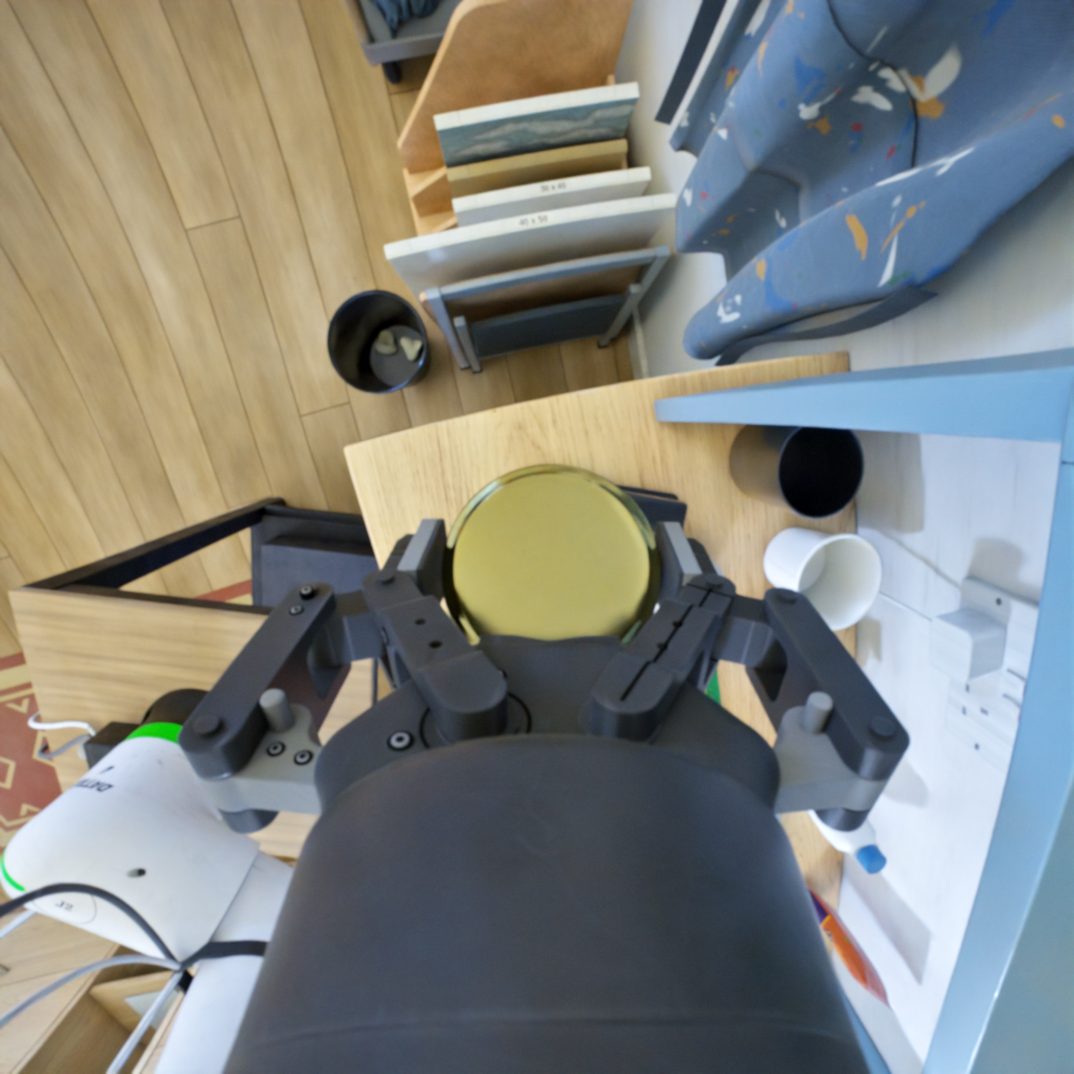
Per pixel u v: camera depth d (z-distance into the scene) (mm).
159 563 739
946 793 479
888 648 536
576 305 856
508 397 1224
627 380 1244
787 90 335
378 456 454
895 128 320
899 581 493
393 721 96
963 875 469
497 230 645
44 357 1035
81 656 546
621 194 763
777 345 600
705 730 98
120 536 1202
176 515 1207
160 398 1103
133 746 480
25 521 1152
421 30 820
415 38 808
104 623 537
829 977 50
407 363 1162
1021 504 331
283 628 116
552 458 476
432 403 1206
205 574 1272
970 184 243
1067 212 256
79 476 1135
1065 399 111
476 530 159
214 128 935
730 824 57
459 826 50
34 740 1362
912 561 466
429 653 103
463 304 837
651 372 1139
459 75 720
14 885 366
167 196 964
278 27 895
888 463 465
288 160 971
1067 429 95
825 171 398
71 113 903
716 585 137
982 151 236
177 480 1177
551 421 463
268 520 1107
